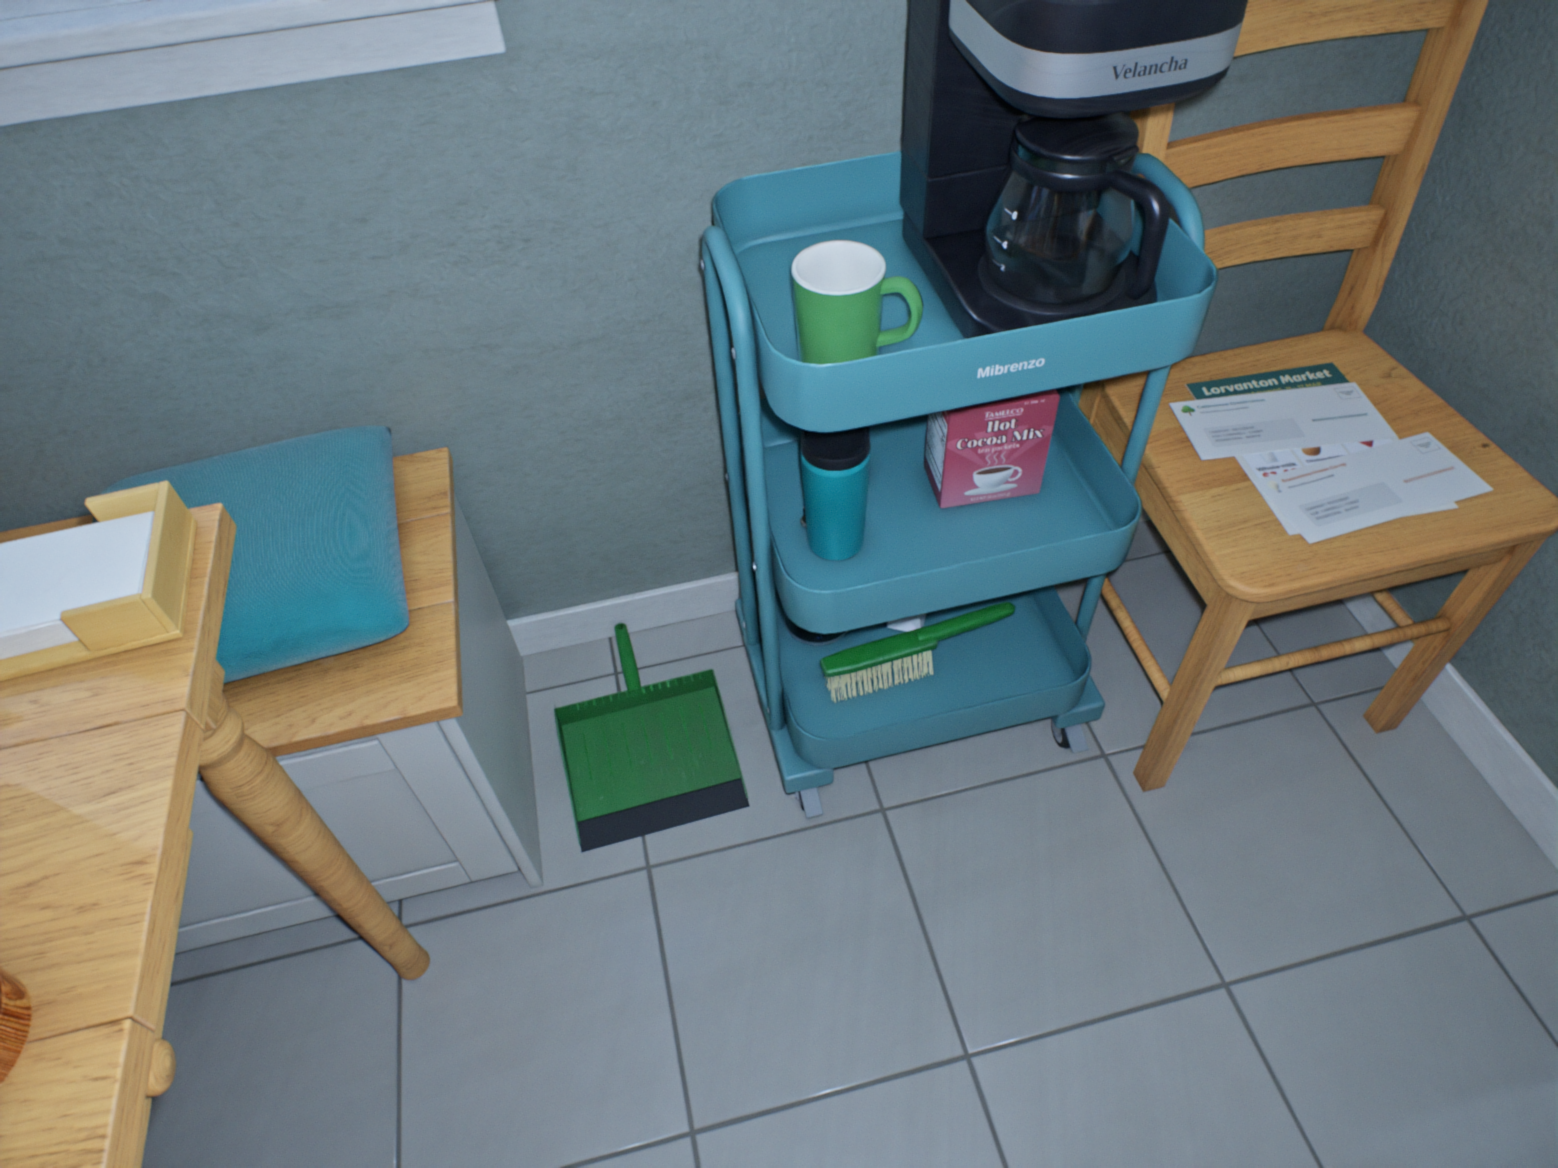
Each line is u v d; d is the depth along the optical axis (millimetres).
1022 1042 1203
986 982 1249
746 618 1412
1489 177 1205
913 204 999
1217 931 1276
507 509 1393
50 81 885
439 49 939
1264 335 1491
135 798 616
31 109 897
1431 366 1349
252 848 1129
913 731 1288
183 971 1306
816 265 906
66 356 1084
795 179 1042
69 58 845
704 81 1029
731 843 1387
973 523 1193
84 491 1213
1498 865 1316
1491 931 1260
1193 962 1253
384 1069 1215
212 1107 1197
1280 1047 1184
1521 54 1133
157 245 1021
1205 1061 1178
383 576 1027
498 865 1276
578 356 1237
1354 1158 1107
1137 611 1615
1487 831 1347
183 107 935
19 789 624
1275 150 1157
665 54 1001
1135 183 808
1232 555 1094
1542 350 1185
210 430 1192
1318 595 1131
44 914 570
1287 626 1582
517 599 1531
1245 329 1473
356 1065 1220
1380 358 1300
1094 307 903
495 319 1173
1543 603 1256
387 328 1149
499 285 1142
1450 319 1303
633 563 1533
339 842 1060
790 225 1079
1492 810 1366
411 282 1115
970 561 1059
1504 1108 1132
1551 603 1245
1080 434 1215
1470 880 1305
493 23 934
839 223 1090
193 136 955
